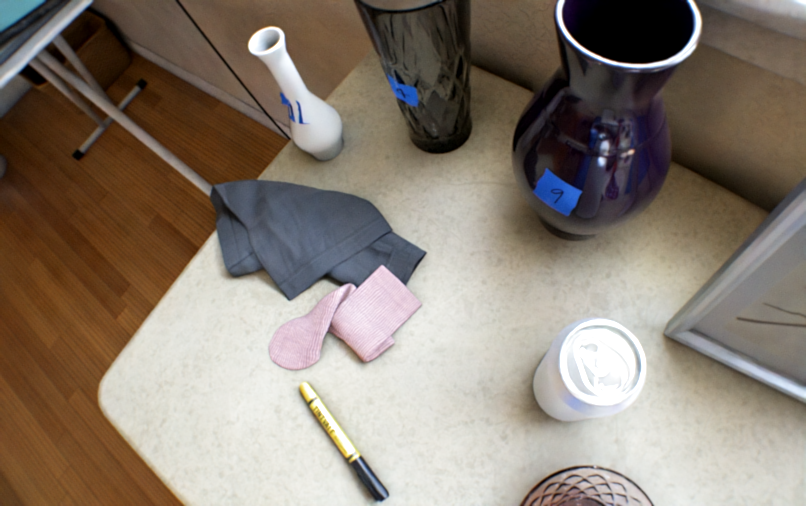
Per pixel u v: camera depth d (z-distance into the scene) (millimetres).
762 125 412
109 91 1770
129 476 1219
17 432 1319
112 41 1679
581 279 473
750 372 406
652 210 485
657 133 324
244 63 1178
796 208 256
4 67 561
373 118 581
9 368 1402
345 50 805
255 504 446
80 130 1722
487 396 449
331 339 493
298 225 513
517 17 500
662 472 400
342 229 518
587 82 278
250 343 505
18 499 1245
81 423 1296
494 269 491
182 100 1672
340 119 536
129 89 1751
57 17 580
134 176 1584
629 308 455
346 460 448
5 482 1269
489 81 574
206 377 499
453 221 517
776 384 398
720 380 418
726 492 385
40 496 1238
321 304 484
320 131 513
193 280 543
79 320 1419
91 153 1665
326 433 460
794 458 384
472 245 504
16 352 1418
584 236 474
